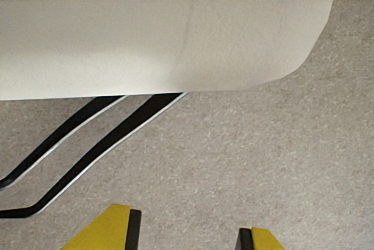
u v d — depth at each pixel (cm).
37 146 28.1
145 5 11.7
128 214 15.9
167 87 12.9
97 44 11.8
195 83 12.9
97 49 11.8
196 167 30.6
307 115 30.9
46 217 29.6
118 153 29.2
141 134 29.1
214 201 31.6
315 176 32.5
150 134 29.2
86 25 11.6
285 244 33.8
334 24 29.3
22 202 29.0
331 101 31.0
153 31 11.9
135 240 15.1
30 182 28.7
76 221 30.1
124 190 30.1
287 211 33.0
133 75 12.3
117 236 15.0
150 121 27.8
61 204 29.5
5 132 27.5
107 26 11.7
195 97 29.1
